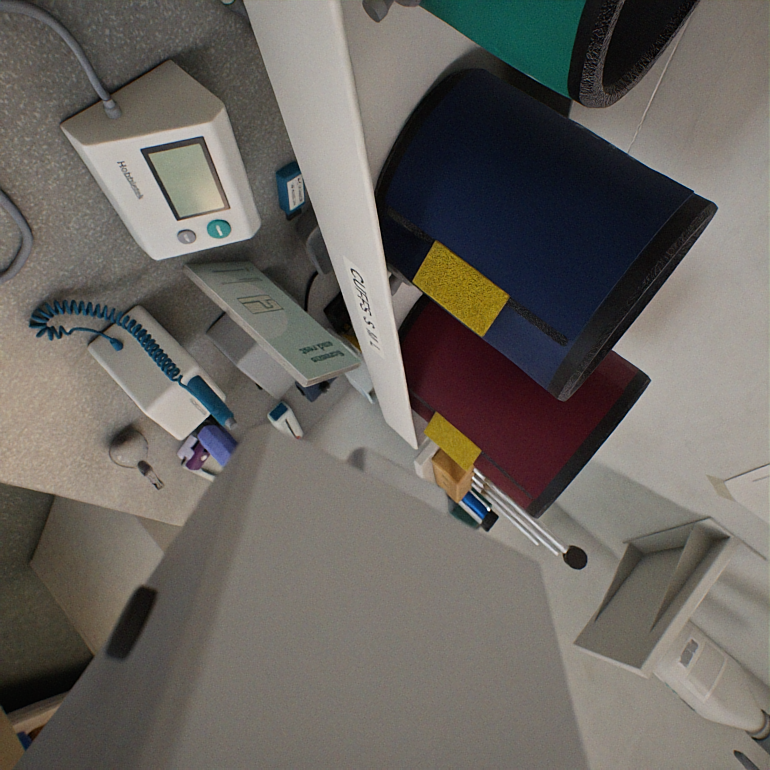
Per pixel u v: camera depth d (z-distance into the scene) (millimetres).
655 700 995
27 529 2108
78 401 627
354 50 200
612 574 1069
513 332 246
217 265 653
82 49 403
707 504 651
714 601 870
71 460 679
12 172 435
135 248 557
